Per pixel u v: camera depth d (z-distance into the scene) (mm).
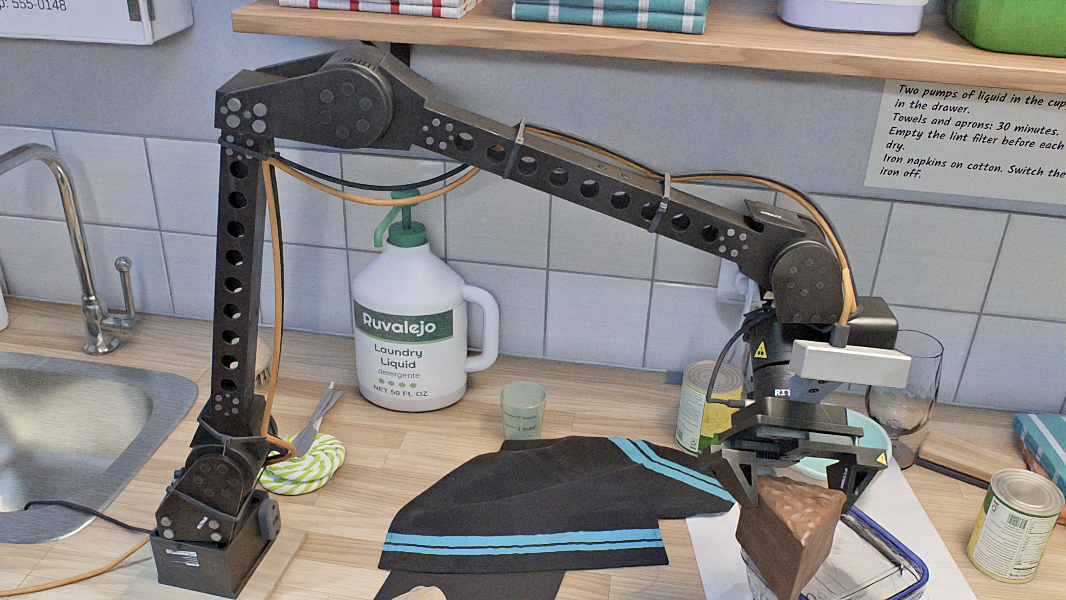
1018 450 1204
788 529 699
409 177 1268
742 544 776
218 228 761
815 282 752
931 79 848
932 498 1112
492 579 969
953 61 840
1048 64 847
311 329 1416
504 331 1361
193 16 1217
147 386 1262
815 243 744
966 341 1249
